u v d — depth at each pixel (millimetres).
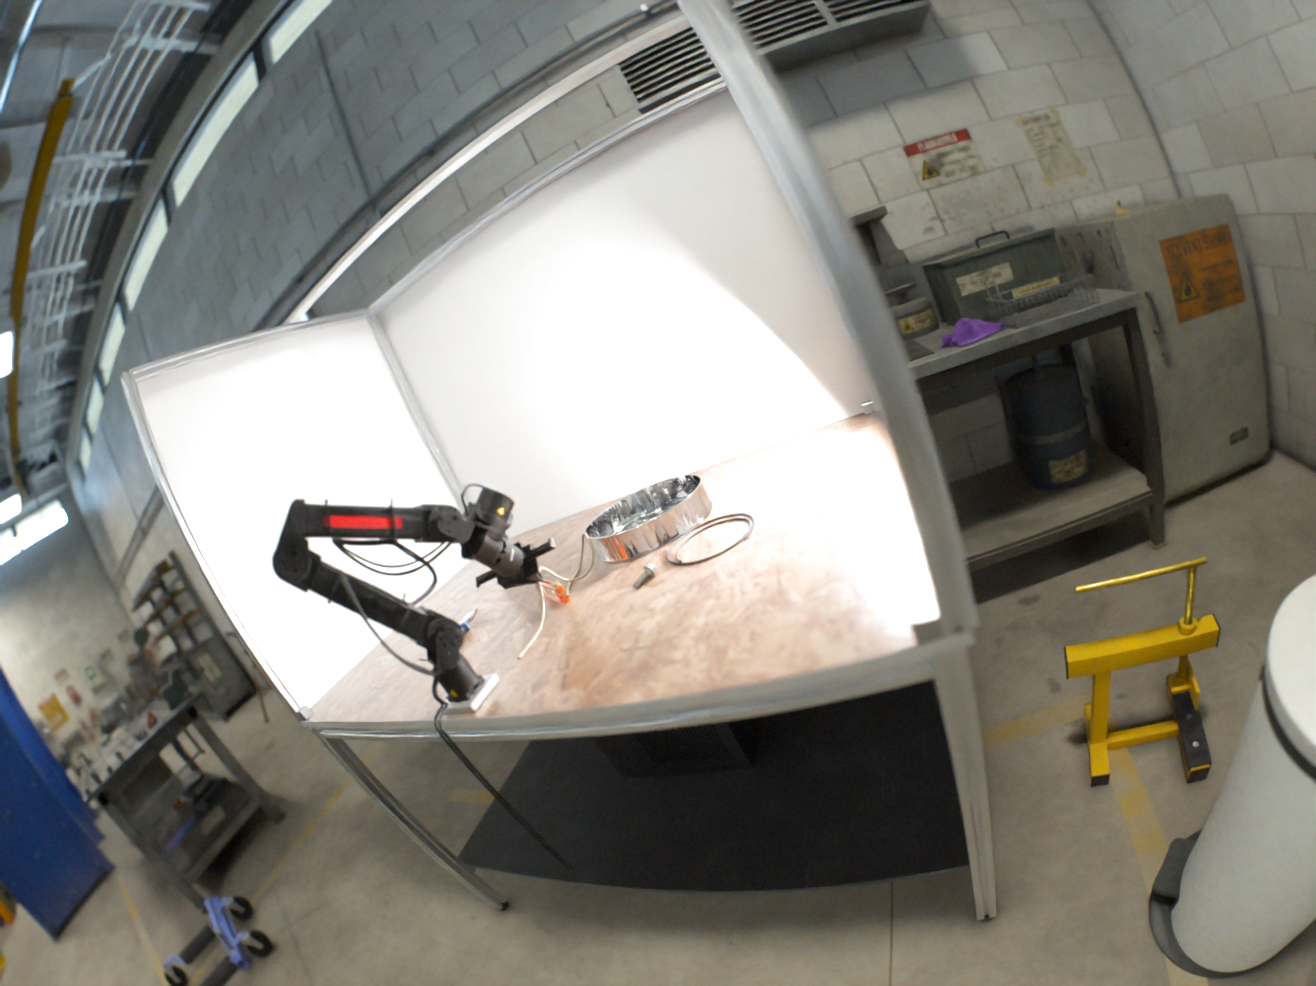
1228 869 325
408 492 1564
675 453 1517
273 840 1807
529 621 993
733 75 329
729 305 1317
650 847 1065
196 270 2585
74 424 4267
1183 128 1106
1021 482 1826
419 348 1575
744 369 1376
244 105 1997
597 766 1424
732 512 1081
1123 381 1563
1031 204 1622
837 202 356
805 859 885
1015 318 1396
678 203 1235
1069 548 1674
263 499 1074
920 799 899
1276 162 714
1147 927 493
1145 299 1250
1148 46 979
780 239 1219
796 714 1314
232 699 4216
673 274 1315
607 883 993
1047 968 553
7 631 3213
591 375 1481
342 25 1728
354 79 1880
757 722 1308
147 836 1703
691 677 614
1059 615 1423
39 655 3810
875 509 811
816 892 991
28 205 921
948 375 1385
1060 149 1481
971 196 1678
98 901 1179
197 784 2279
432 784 1977
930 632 485
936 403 2043
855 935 840
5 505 2501
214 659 4179
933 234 1781
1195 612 1071
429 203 2125
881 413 415
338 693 1044
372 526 686
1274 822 254
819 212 369
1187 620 729
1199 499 1432
